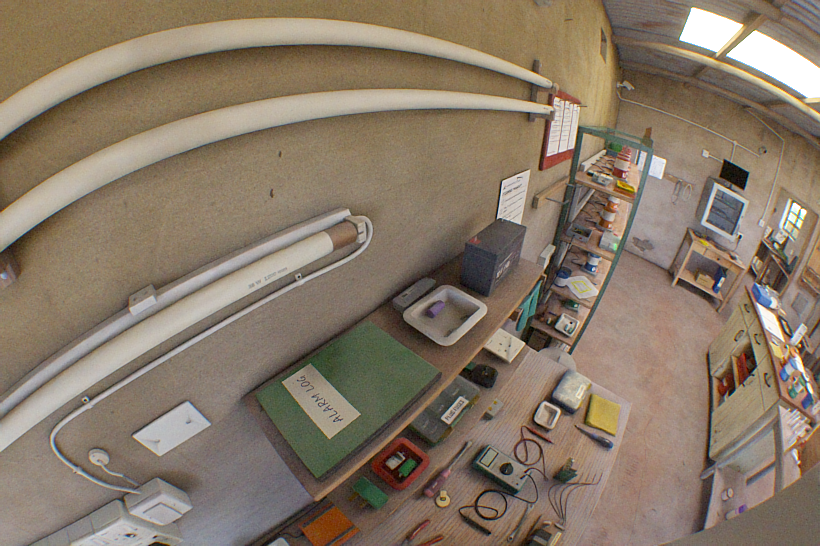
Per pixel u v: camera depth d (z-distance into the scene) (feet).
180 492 0.894
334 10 0.704
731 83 3.419
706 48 2.619
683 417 4.614
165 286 0.701
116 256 0.550
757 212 5.635
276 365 1.214
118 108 0.403
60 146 0.303
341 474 0.862
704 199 7.433
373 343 1.348
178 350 0.787
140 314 0.617
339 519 1.905
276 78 0.713
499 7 1.269
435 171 1.515
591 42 3.083
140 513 0.624
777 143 3.563
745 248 6.638
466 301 1.576
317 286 1.227
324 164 1.000
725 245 7.535
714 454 3.082
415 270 1.767
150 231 0.619
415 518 2.025
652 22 2.993
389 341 1.359
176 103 0.529
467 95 1.208
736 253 7.120
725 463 2.493
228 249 0.851
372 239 1.369
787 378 1.713
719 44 2.053
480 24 1.233
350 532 1.805
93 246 0.481
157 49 0.335
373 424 1.001
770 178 4.518
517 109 1.640
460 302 1.605
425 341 1.416
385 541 1.826
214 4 0.438
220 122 0.546
